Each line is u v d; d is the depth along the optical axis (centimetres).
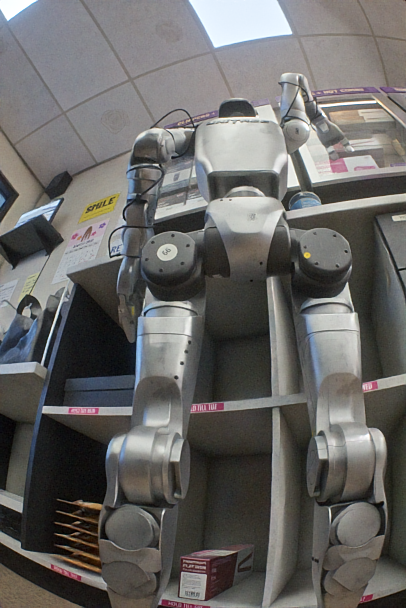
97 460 83.6
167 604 35.8
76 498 71.0
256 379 99.6
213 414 57.0
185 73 187.6
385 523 24.5
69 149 241.2
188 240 50.7
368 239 71.4
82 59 172.2
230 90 197.3
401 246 57.5
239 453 84.6
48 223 184.0
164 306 48.8
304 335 45.4
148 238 65.4
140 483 30.8
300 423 60.5
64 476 69.9
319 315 44.5
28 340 100.1
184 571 41.7
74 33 150.5
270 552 38.3
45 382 74.4
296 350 100.1
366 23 123.3
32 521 54.7
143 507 32.6
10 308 178.7
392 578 29.7
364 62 156.2
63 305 155.8
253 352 105.3
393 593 25.7
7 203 231.4
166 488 31.4
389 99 128.0
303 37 151.6
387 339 73.7
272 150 61.0
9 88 181.8
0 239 194.2
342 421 37.1
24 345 100.3
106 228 183.7
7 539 52.1
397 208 62.6
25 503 56.0
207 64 180.6
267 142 62.9
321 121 82.4
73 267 89.6
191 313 49.8
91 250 175.9
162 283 50.0
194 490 76.6
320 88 185.5
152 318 47.4
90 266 86.4
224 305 96.4
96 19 142.5
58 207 204.2
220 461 88.5
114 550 26.7
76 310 89.2
